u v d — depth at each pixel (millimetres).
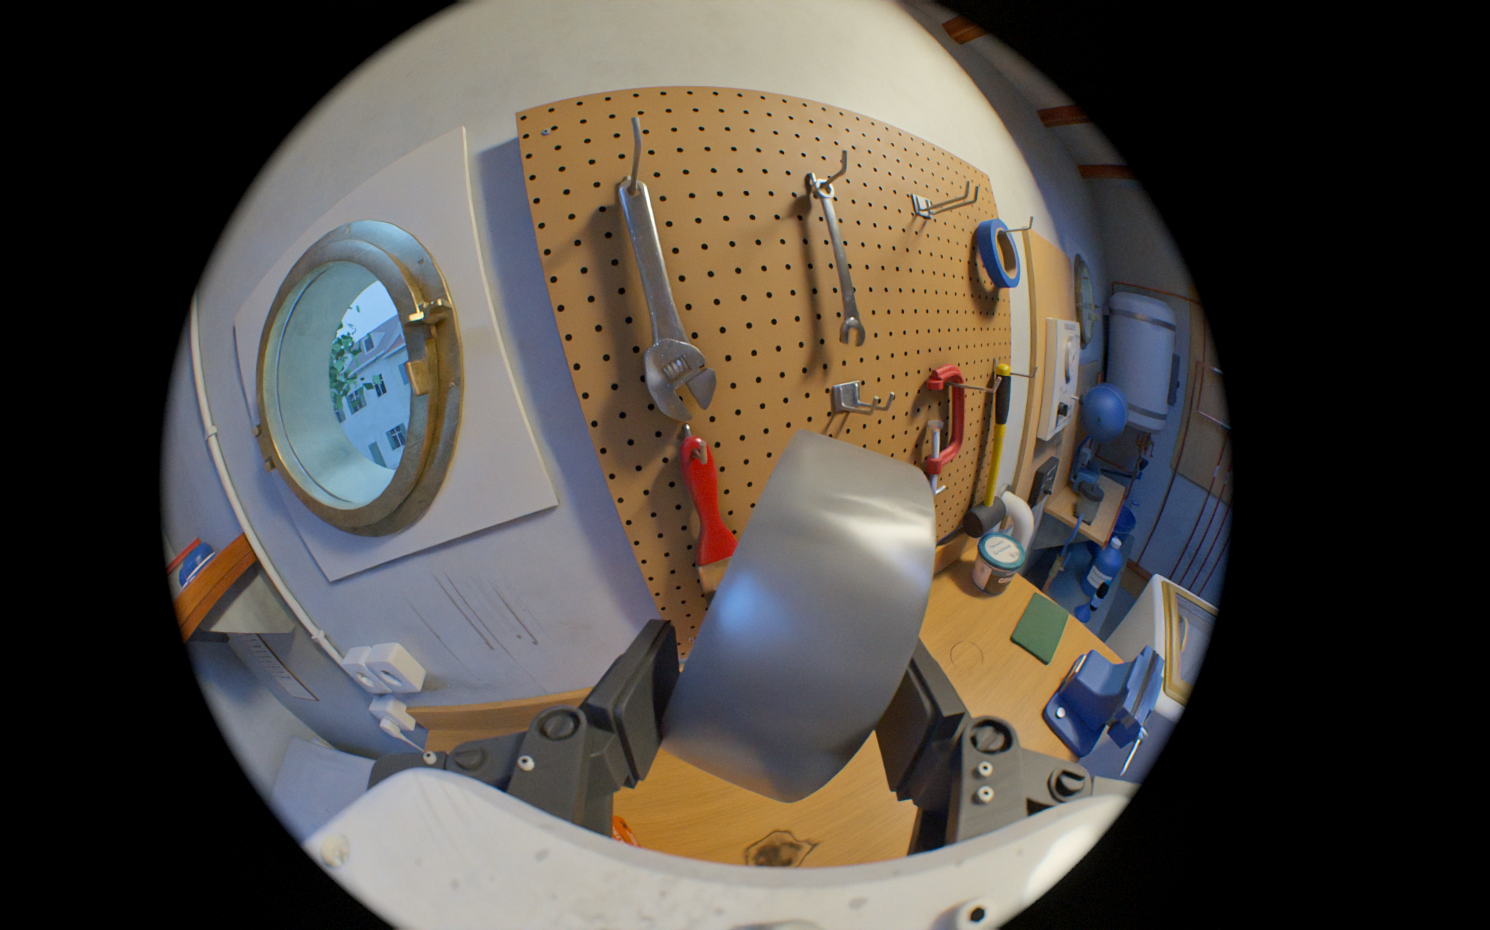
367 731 379
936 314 296
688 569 345
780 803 273
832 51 127
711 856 219
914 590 56
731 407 284
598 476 302
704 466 277
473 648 346
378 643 302
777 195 210
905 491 74
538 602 342
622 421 265
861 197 221
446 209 155
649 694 66
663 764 356
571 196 177
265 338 98
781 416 300
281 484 174
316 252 98
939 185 221
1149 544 519
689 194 198
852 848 186
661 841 245
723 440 295
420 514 251
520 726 419
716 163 188
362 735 383
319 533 216
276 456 148
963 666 352
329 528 220
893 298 276
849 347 288
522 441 262
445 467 243
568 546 323
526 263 208
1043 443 527
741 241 225
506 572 316
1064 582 782
